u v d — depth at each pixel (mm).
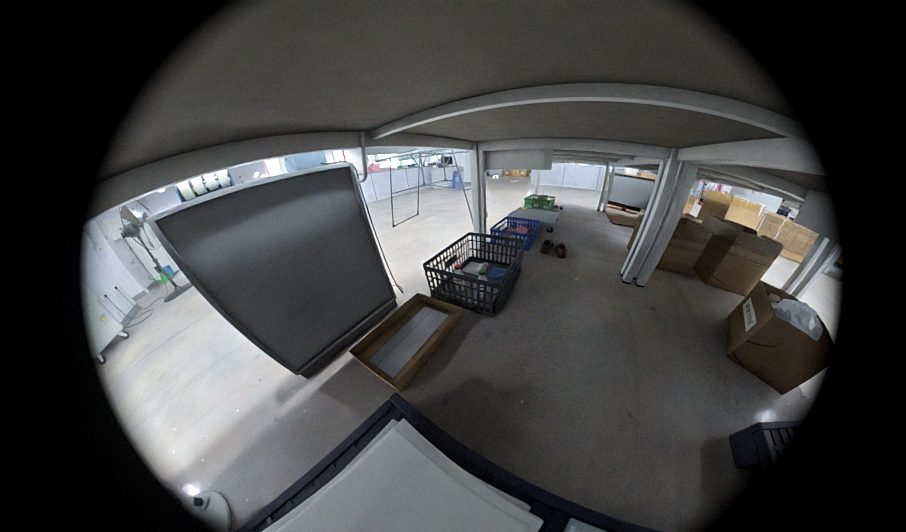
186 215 212
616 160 1642
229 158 228
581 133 617
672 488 171
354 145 475
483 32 111
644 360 547
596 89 201
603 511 192
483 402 523
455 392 560
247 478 215
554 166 5579
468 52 150
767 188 488
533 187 5327
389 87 228
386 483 215
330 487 191
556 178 5786
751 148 157
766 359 262
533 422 447
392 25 90
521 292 1008
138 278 1112
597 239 1602
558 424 429
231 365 568
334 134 410
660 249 770
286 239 452
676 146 465
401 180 5237
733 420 228
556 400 497
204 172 195
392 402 422
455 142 880
